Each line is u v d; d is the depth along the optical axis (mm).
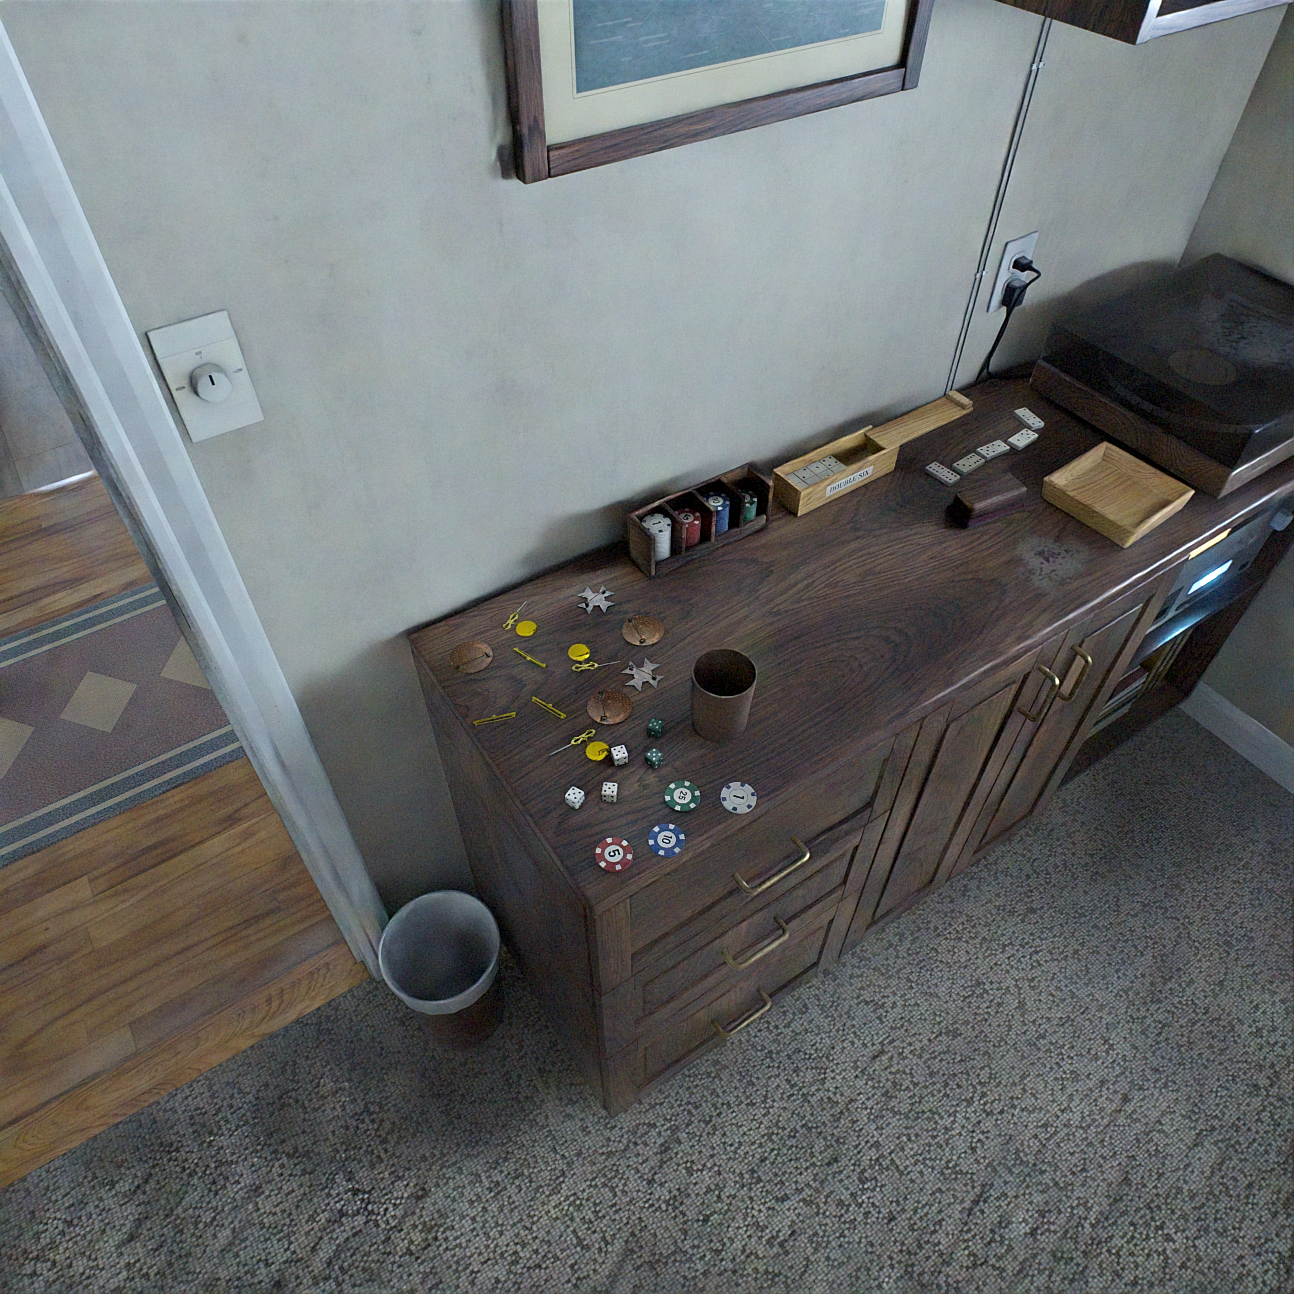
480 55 828
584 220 989
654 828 1009
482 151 882
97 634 2276
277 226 822
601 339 1100
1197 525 1345
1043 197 1398
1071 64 1254
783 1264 1426
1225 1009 1686
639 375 1168
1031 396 1559
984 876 1860
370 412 988
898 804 1306
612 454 1228
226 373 872
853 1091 1592
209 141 752
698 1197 1486
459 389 1033
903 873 1556
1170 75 1386
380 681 1248
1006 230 1397
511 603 1236
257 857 1882
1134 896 1832
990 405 1541
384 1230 1454
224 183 777
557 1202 1481
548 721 1108
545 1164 1517
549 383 1097
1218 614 1900
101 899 1819
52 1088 1589
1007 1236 1451
